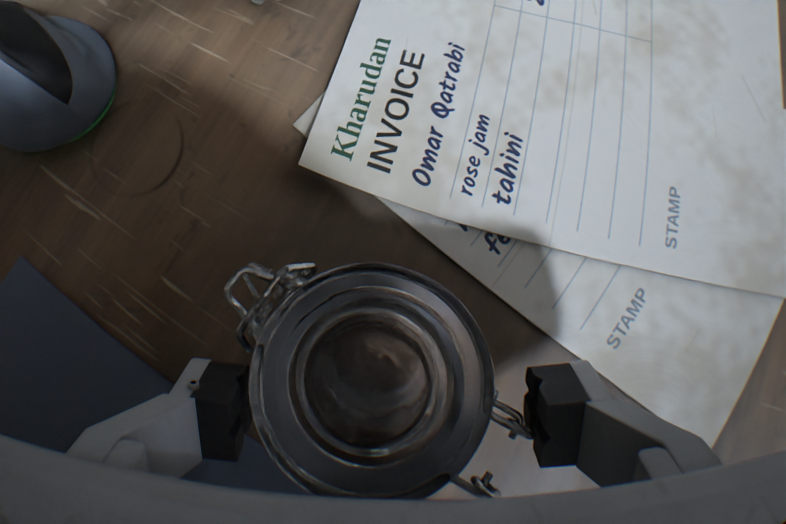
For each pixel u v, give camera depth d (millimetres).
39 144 209
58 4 276
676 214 170
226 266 188
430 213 186
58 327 177
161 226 199
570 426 82
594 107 200
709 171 176
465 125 205
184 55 246
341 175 195
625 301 158
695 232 164
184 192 207
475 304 169
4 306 182
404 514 54
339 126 210
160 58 247
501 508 53
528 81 211
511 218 181
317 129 208
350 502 57
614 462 73
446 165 196
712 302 150
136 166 216
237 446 92
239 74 237
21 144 210
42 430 153
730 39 205
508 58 219
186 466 87
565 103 203
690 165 179
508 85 212
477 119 205
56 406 158
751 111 186
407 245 185
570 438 82
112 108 234
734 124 185
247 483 140
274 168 209
